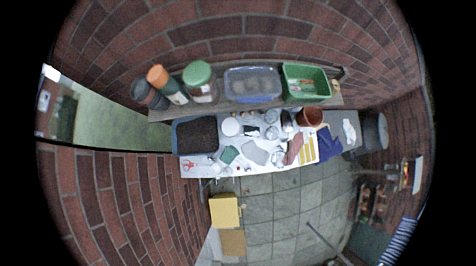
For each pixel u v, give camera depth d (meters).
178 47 0.279
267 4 0.171
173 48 0.277
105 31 0.092
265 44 0.311
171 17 0.173
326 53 0.303
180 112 0.427
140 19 0.136
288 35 0.263
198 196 1.041
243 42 0.303
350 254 0.714
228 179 1.501
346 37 0.191
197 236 0.780
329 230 1.231
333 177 1.416
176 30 0.217
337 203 1.324
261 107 0.418
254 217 1.396
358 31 0.138
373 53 0.176
